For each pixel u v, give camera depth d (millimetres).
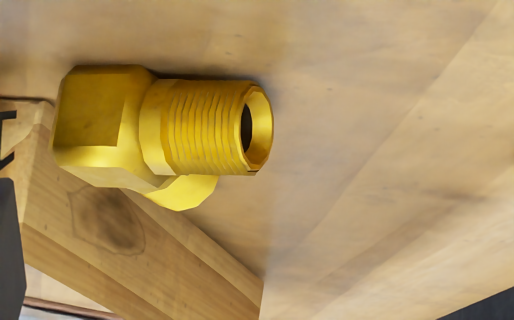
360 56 373
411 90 393
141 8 361
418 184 485
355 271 641
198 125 389
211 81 401
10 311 101
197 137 389
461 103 397
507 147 431
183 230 581
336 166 478
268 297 737
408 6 335
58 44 397
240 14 356
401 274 634
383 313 735
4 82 439
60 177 464
